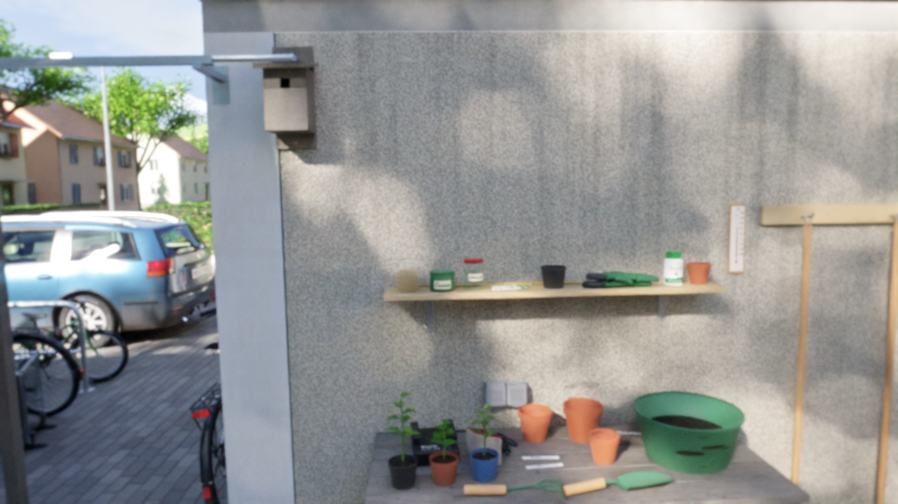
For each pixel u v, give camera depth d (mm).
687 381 2222
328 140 2071
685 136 2131
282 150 2066
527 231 2136
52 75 28236
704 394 2230
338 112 2063
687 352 2211
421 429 2064
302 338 2134
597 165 2126
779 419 2255
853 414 2269
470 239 2129
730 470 1823
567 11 2068
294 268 2108
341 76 2052
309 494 2192
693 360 2215
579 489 1685
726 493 1687
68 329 6586
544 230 2139
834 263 2206
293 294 2117
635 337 2195
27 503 3024
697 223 2165
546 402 2202
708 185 2153
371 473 1851
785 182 2166
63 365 6039
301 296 2119
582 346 2188
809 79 2133
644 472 1766
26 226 6663
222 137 2052
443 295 1972
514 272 2149
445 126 2086
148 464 3795
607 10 2074
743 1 2095
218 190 2069
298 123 1908
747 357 2224
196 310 8800
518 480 1790
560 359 2189
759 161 2154
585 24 2075
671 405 2062
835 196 2181
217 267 2094
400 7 2039
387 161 2088
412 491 1736
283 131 1943
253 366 2135
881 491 2227
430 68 2064
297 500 2192
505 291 2000
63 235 6640
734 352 2220
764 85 2127
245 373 2136
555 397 2202
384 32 2045
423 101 2074
